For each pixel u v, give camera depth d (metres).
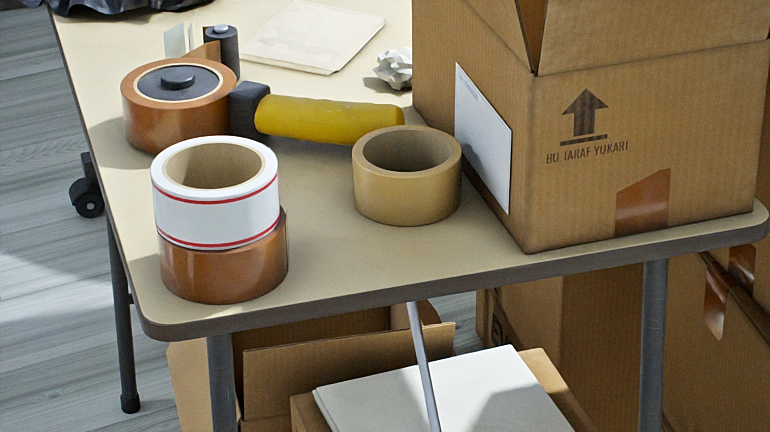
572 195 1.401
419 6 1.574
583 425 1.920
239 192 1.321
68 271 2.770
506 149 1.412
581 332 2.209
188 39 1.789
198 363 2.221
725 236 1.450
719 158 1.430
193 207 1.322
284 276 1.391
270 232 1.363
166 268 1.370
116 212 1.488
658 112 1.387
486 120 1.447
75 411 2.451
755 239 1.461
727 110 1.408
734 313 1.690
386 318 2.408
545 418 1.900
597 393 2.267
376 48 1.764
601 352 2.234
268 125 1.563
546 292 2.231
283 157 1.568
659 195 1.429
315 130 1.549
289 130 1.559
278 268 1.376
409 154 1.520
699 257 1.763
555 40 1.315
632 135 1.390
